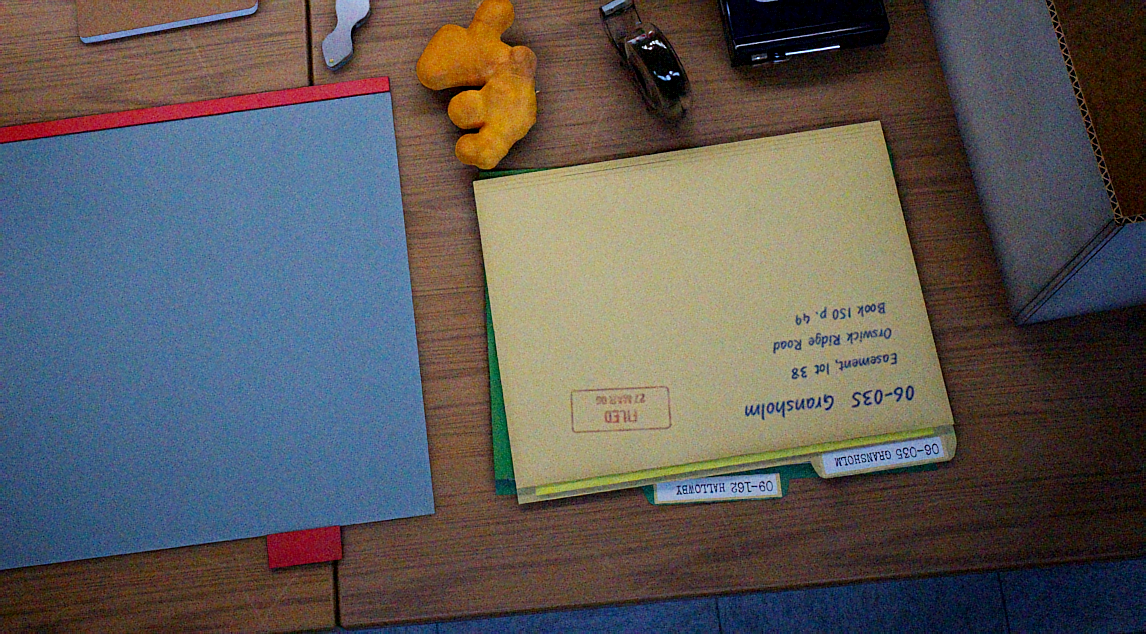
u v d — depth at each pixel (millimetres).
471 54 1263
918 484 1159
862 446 1165
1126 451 1158
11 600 1170
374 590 1156
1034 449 1163
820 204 1228
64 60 1324
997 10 1113
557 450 1173
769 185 1236
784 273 1210
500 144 1246
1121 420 1166
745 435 1168
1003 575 1861
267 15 1327
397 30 1315
